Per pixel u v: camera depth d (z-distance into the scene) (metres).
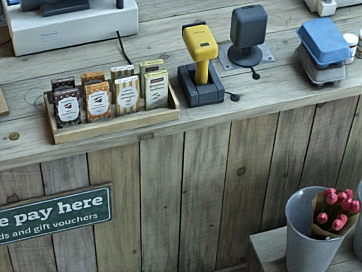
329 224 2.497
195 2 2.578
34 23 2.332
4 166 2.152
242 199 2.644
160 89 2.210
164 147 2.334
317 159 2.608
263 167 2.550
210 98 2.268
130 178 2.388
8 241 2.415
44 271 2.608
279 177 2.618
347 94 2.370
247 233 2.805
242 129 2.380
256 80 2.356
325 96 2.346
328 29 2.295
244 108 2.282
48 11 2.339
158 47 2.436
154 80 2.176
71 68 2.367
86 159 2.270
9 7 2.376
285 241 2.745
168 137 2.307
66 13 2.364
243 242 2.840
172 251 2.746
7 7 2.376
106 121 2.224
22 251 2.494
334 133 2.533
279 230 2.774
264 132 2.422
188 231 2.683
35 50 2.389
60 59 2.390
